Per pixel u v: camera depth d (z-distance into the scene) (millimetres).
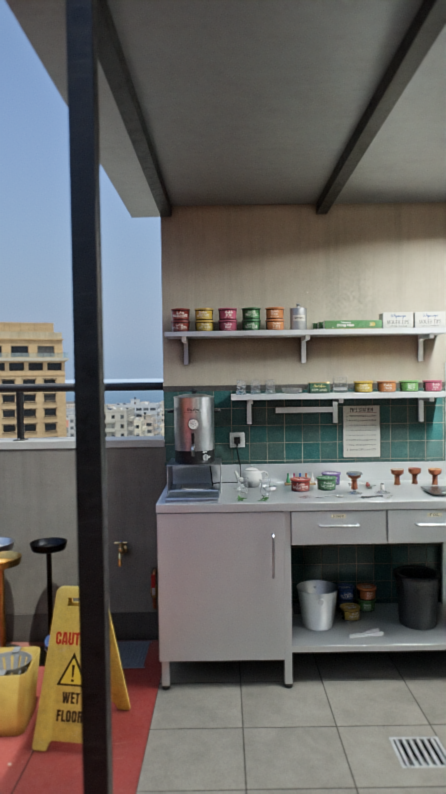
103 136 2482
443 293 3522
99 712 1444
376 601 3573
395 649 3001
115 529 3556
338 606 3431
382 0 1607
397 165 2879
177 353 3528
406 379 3536
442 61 1925
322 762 2421
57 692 2560
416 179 3091
